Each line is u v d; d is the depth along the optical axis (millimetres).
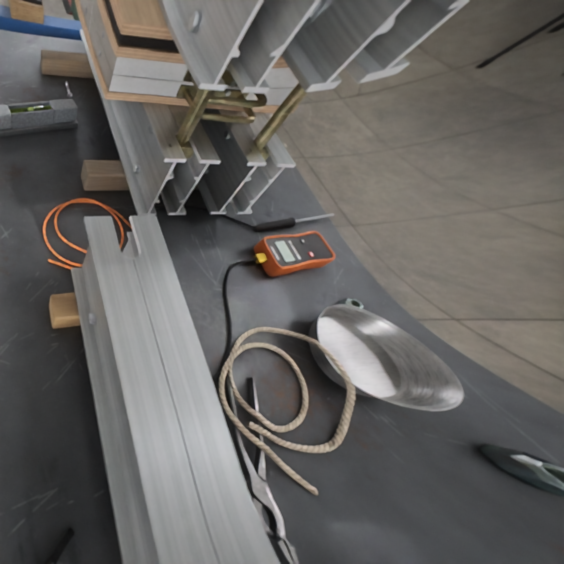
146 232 372
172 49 428
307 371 505
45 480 374
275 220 658
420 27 381
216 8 343
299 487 423
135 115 553
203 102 408
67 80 757
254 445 436
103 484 383
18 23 887
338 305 528
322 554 398
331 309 530
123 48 413
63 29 915
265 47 340
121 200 604
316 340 496
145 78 456
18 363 432
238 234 618
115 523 333
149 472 254
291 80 505
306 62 395
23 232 531
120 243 557
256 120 527
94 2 499
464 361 563
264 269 586
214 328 511
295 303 565
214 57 343
